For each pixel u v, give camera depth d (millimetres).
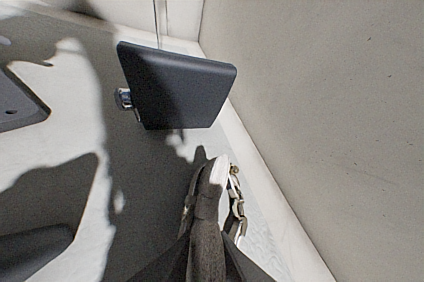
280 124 150
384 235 95
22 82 144
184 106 122
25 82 145
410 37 77
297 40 123
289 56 131
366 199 98
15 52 162
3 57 154
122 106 107
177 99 112
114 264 91
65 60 177
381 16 84
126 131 146
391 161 86
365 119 92
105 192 110
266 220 137
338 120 104
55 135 124
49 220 95
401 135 82
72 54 186
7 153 109
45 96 142
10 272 62
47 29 198
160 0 260
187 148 156
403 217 87
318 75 111
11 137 115
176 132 165
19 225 91
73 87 158
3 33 172
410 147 80
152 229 106
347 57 96
